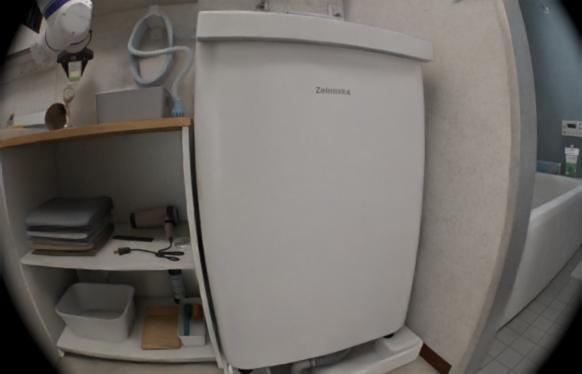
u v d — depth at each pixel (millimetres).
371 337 717
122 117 783
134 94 784
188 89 1041
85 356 629
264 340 613
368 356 795
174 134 1029
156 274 1062
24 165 612
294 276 613
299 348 646
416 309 832
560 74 1283
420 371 688
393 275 702
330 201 615
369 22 1004
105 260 650
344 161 614
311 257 619
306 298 630
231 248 562
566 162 1312
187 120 629
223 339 604
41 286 606
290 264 606
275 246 590
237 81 526
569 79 1207
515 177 490
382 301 705
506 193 519
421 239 830
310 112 577
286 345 633
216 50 505
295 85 561
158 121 608
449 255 705
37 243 582
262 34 498
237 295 578
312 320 644
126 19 905
